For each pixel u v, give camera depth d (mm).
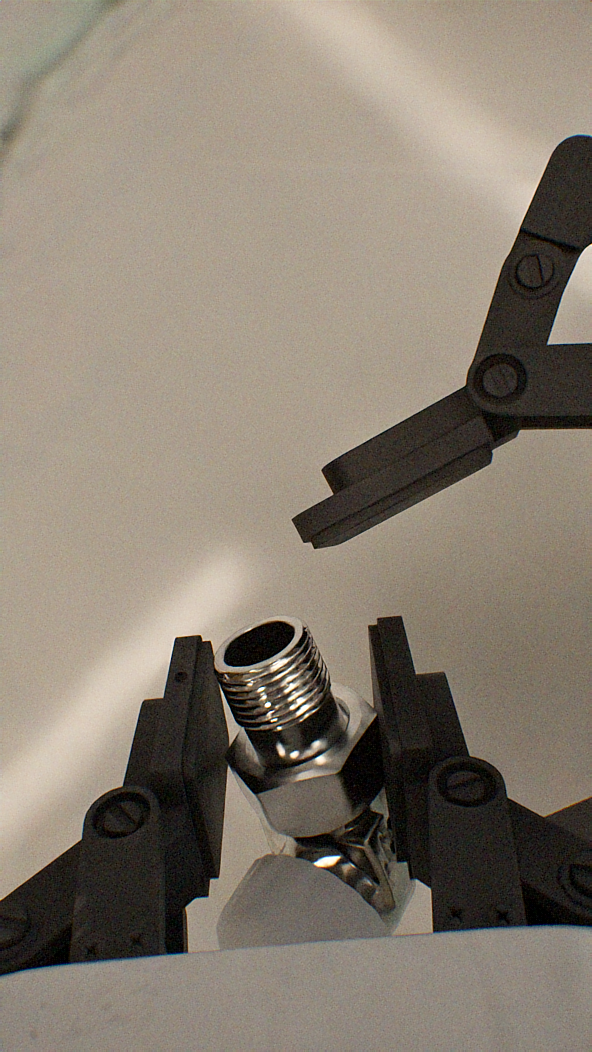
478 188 298
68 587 303
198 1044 84
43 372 309
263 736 151
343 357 299
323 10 308
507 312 145
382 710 140
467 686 287
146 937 105
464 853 112
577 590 285
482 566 289
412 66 303
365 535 294
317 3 308
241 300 304
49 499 306
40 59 317
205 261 306
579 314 292
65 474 306
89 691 300
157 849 118
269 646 162
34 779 299
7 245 314
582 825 152
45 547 305
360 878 156
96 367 307
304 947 95
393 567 292
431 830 116
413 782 131
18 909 115
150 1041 85
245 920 148
